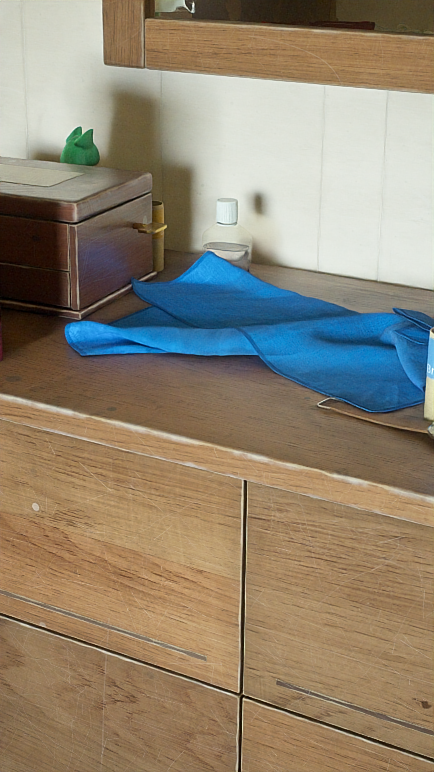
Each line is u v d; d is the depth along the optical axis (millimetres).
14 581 1123
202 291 1309
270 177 1397
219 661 1034
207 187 1440
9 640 1150
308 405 1029
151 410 1016
